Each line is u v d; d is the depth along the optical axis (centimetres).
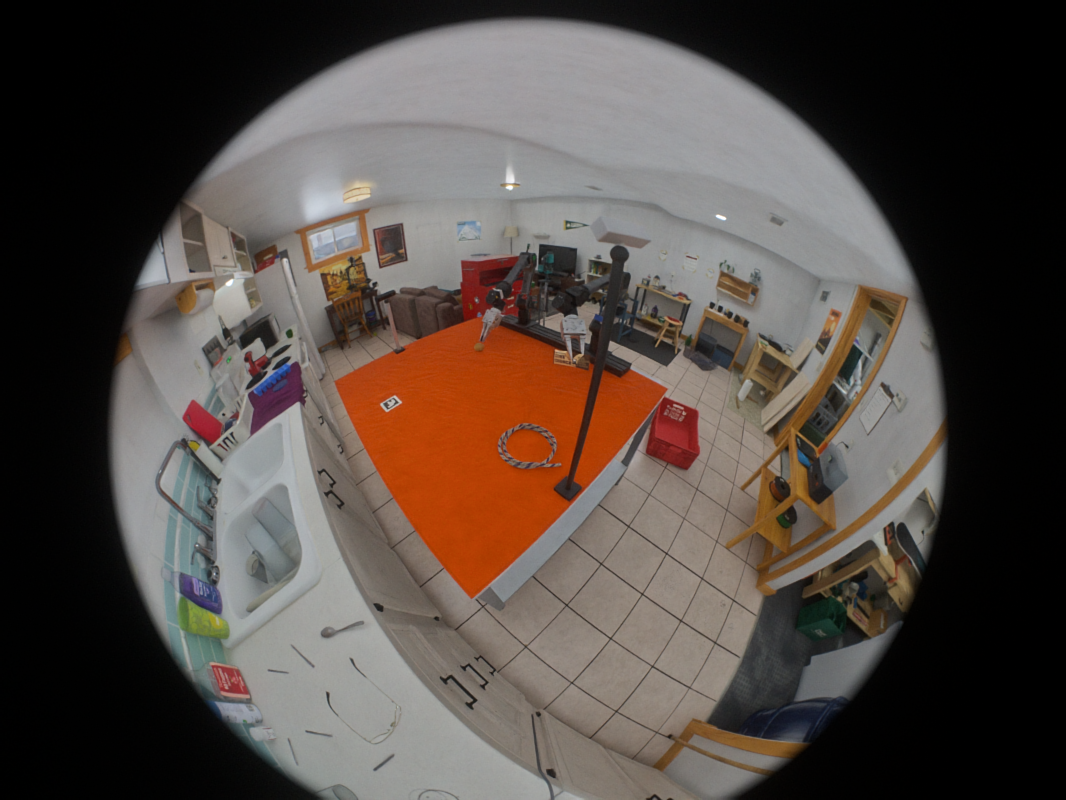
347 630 33.3
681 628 96.3
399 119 33.1
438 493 68.4
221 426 61.6
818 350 137.4
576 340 129.7
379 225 276.0
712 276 265.8
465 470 74.3
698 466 177.5
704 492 160.0
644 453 187.2
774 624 79.3
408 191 206.2
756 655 69.1
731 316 260.7
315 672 23.6
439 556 55.6
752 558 117.9
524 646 97.2
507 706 50.2
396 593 70.3
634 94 20.5
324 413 154.7
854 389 118.3
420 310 282.4
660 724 56.3
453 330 147.1
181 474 29.4
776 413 194.8
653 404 98.9
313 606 34.7
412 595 85.9
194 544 22.9
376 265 320.9
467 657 70.3
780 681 46.2
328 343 332.5
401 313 309.6
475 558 56.0
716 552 126.3
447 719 23.9
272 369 114.5
